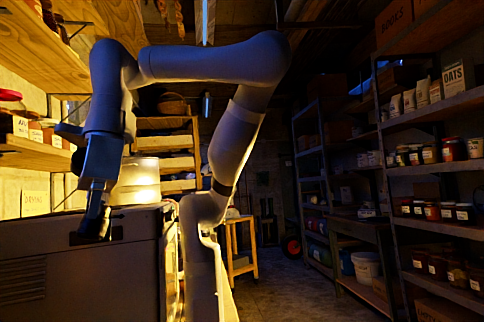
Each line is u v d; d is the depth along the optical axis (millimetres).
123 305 707
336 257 3369
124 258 715
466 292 1881
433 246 2724
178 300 1096
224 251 5826
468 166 1696
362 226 2558
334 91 3590
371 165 3072
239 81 594
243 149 683
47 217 742
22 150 764
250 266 3823
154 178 1735
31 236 697
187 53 610
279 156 6521
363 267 3036
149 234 727
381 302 2634
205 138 6351
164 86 4781
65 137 622
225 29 3181
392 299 2351
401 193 3051
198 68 606
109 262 711
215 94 4878
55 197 1374
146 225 728
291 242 4888
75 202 1571
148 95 4160
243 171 6390
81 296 698
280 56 556
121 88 638
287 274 4157
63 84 1275
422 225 2052
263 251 5642
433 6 1873
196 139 2840
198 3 2311
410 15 2091
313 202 4032
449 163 1807
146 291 715
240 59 571
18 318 681
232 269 3610
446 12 1951
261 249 5826
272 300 3307
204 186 6251
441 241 2449
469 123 2301
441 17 2002
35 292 688
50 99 1382
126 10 1830
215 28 3167
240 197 6125
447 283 2029
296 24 2291
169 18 3024
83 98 1458
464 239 2415
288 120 6154
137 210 730
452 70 1829
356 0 2129
